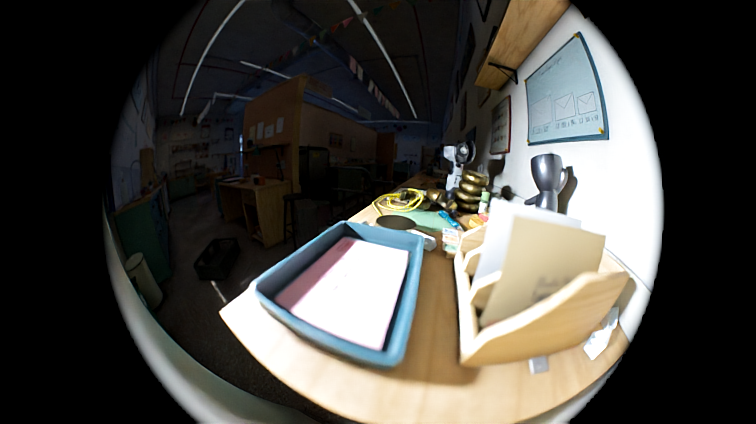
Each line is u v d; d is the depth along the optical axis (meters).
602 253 0.051
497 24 0.329
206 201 2.957
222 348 0.391
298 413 0.203
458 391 0.057
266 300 0.101
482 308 0.116
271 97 1.636
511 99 0.511
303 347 0.092
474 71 1.079
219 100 2.939
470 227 0.374
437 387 0.065
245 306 0.110
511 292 0.091
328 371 0.076
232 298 0.807
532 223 0.087
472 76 1.188
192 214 1.998
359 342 0.102
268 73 2.510
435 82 3.753
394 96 5.399
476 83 0.659
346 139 4.235
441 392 0.060
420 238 0.249
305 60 2.573
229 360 0.349
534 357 0.057
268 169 1.977
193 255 1.009
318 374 0.071
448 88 3.966
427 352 0.098
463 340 0.096
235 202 2.168
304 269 0.186
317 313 0.124
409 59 2.740
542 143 0.327
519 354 0.061
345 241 0.261
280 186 1.697
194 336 0.304
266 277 0.128
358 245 0.254
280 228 1.784
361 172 4.281
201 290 0.692
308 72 3.223
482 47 0.694
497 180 0.770
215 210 2.440
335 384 0.066
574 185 0.201
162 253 0.481
